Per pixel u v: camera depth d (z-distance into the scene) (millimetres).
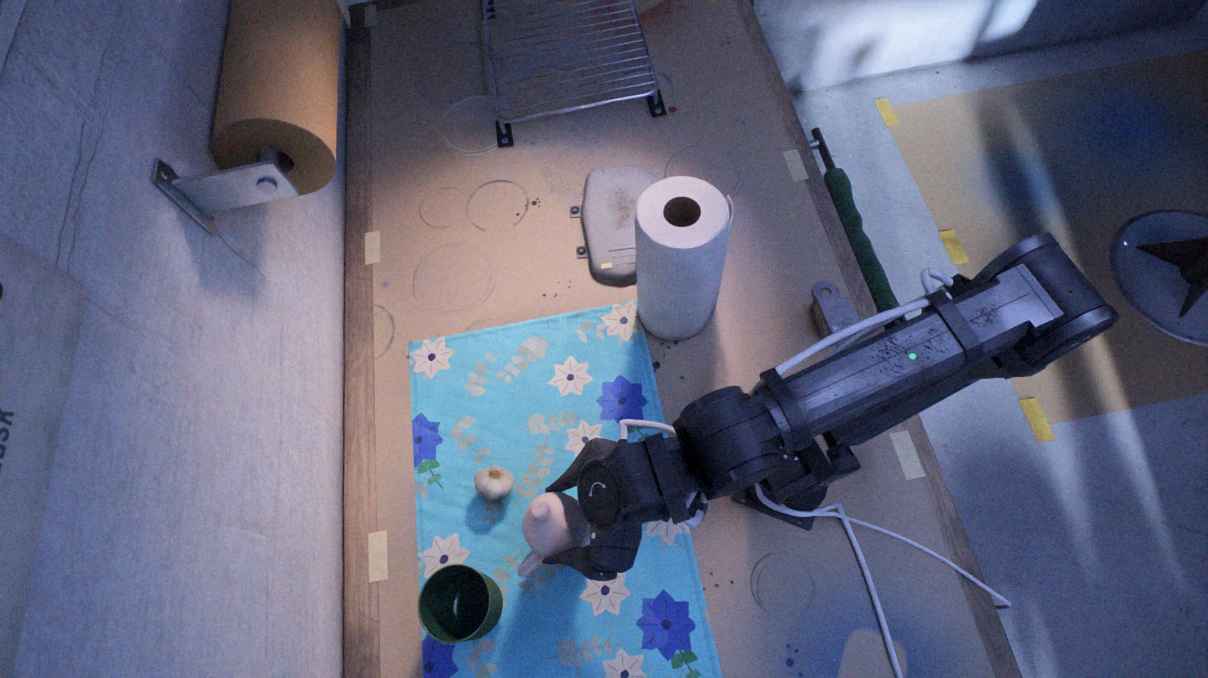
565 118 1074
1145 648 1437
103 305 494
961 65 2218
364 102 1134
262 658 605
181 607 514
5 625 367
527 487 815
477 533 796
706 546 766
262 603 623
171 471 534
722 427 488
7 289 411
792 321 880
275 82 623
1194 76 2111
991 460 1647
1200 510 1549
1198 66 2127
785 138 1015
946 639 701
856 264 909
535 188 1017
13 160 435
